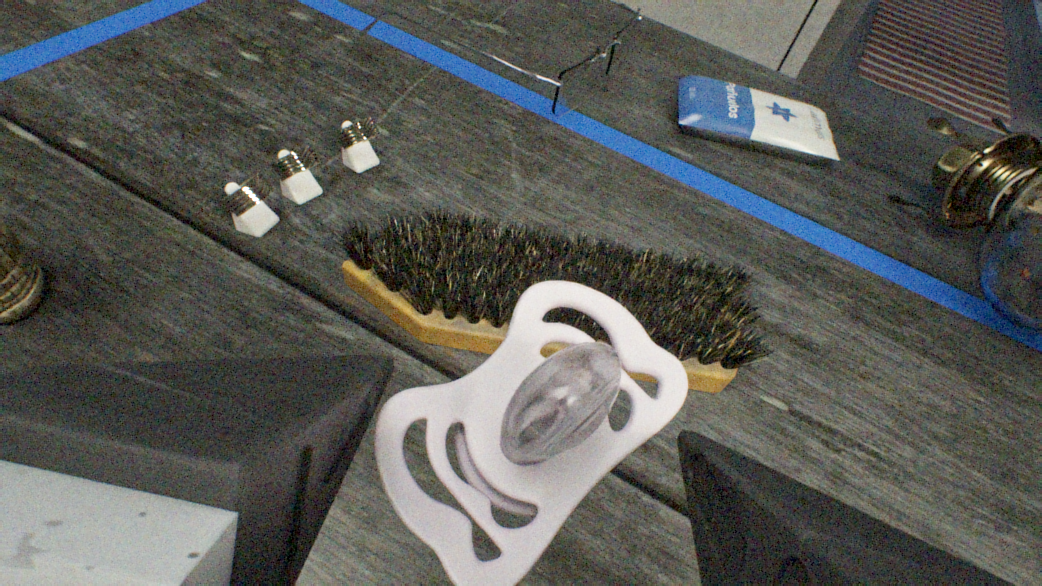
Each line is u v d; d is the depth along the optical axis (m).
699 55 0.434
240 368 0.072
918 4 2.823
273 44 0.348
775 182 0.348
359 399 0.081
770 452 0.231
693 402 0.240
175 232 0.248
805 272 0.302
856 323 0.285
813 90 0.431
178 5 0.355
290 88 0.324
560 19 0.432
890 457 0.240
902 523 0.222
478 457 0.095
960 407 0.263
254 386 0.065
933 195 0.370
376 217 0.274
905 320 0.293
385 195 0.284
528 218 0.292
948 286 0.315
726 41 0.550
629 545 0.199
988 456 0.249
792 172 0.358
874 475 0.233
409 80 0.349
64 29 0.322
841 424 0.246
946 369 0.276
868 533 0.069
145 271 0.233
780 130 0.352
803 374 0.259
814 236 0.322
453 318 0.227
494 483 0.094
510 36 0.403
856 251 0.320
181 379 0.061
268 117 0.305
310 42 0.356
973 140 0.306
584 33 0.425
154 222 0.250
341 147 0.301
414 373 0.226
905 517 0.224
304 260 0.251
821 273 0.304
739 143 0.361
